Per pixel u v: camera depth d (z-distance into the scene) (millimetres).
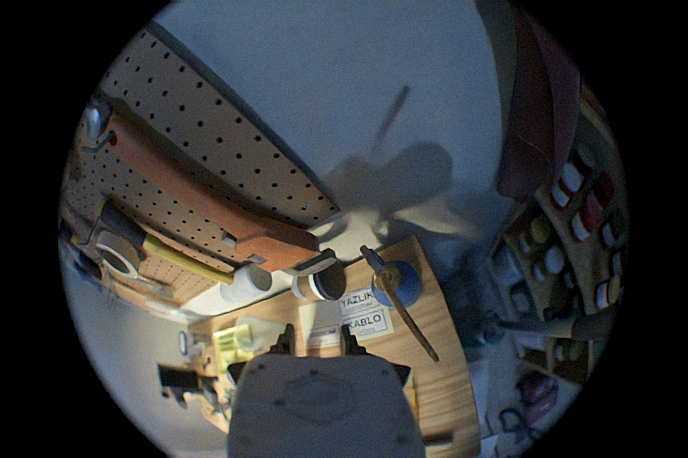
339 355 324
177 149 111
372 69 126
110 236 110
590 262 132
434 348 260
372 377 89
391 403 66
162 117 80
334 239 342
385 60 118
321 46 100
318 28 84
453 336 253
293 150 182
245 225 173
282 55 99
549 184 274
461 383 201
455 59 112
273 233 195
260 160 157
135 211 129
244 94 117
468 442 106
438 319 281
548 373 198
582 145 117
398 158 224
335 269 378
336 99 147
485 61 106
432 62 119
